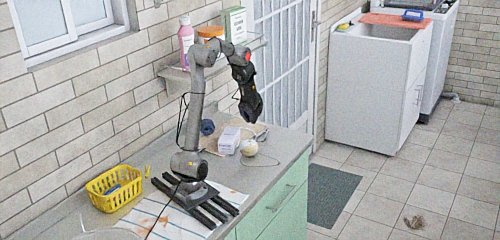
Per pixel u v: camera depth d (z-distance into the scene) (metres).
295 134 1.864
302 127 3.089
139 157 1.693
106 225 1.407
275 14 2.413
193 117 1.396
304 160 1.872
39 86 1.287
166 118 1.802
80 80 1.404
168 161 1.719
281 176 1.647
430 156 3.247
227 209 1.437
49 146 1.361
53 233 1.384
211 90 2.027
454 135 3.494
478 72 3.845
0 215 1.273
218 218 1.400
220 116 2.033
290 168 1.761
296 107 2.931
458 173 3.051
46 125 1.335
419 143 3.409
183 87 1.720
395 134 3.136
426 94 3.535
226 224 1.390
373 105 3.130
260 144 1.804
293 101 2.869
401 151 3.320
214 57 1.374
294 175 1.814
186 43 1.627
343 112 3.281
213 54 1.366
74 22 1.458
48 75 1.304
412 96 3.178
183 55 1.647
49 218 1.401
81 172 1.490
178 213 1.443
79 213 1.464
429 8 3.287
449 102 3.998
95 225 1.409
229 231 1.395
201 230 1.367
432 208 2.743
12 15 1.233
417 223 2.630
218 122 1.983
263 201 1.614
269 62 2.476
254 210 1.567
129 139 1.648
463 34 3.779
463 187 2.914
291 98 2.832
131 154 1.675
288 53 2.634
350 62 3.083
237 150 1.771
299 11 2.653
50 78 1.312
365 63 3.028
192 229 1.373
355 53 3.035
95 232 1.262
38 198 1.369
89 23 1.498
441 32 3.280
